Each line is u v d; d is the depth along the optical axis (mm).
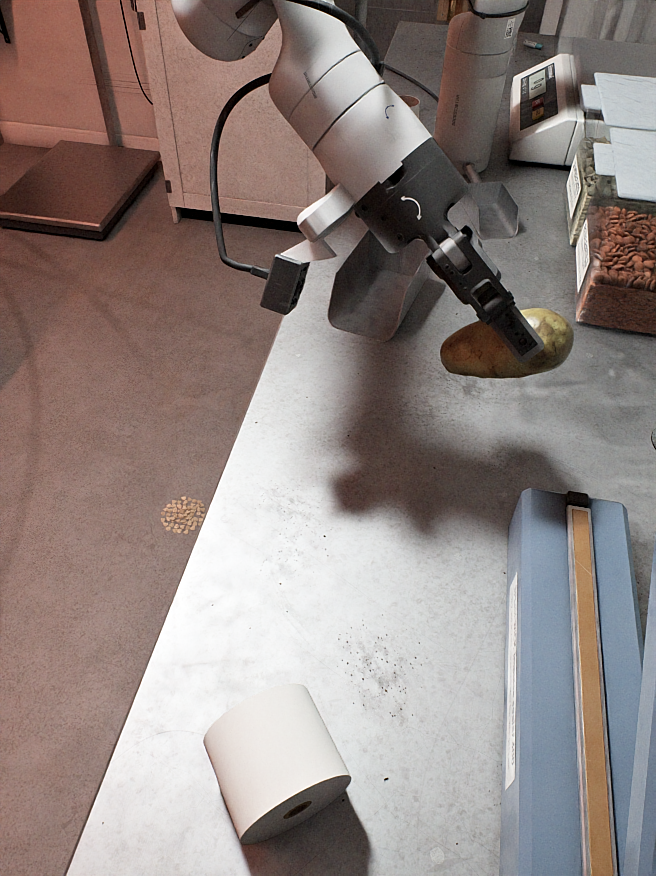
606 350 773
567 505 531
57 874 1176
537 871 368
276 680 507
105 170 2688
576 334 791
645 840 285
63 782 1275
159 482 1760
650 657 308
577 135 1016
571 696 434
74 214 2462
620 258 768
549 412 704
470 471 648
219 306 2263
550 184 1032
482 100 962
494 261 888
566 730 419
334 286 776
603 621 470
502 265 882
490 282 476
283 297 515
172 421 1906
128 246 2490
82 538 1639
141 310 2238
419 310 814
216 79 2158
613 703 431
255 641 527
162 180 2826
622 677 443
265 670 512
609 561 502
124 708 1370
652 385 735
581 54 1104
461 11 2235
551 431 685
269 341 2148
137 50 2626
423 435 678
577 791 396
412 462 654
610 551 508
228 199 2461
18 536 1639
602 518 529
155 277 2364
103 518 1680
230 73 2136
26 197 2535
